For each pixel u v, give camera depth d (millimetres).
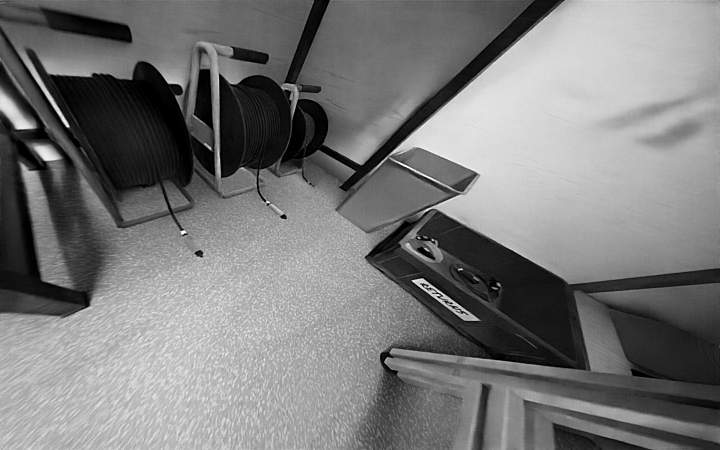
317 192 843
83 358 324
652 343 425
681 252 427
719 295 417
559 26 419
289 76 854
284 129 579
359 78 731
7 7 249
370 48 669
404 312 506
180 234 543
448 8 515
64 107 279
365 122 781
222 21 600
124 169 400
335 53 754
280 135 601
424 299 530
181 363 345
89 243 471
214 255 516
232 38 653
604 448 319
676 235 423
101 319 368
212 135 544
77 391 297
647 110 391
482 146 576
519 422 213
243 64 748
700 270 414
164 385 320
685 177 391
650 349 416
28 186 558
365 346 426
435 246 704
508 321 401
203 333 384
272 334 407
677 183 399
